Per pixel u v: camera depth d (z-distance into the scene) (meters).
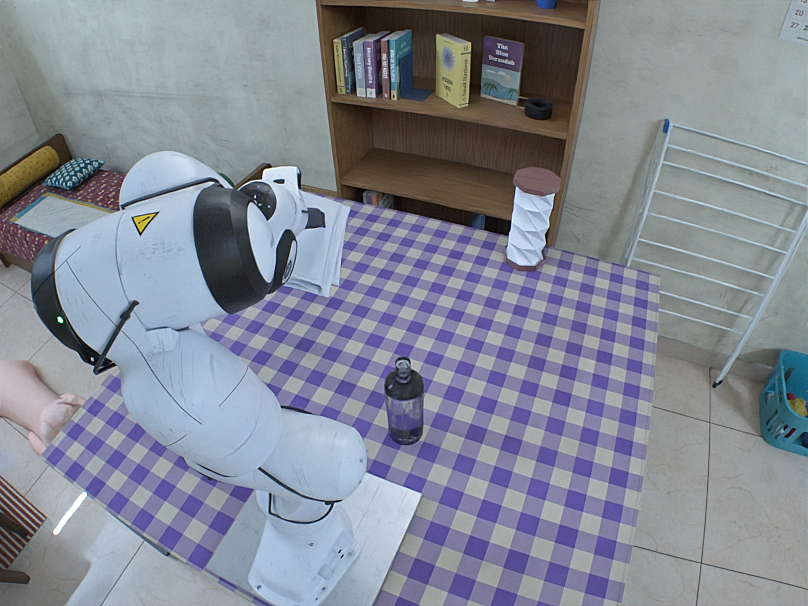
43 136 2.858
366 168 1.803
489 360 1.165
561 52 1.400
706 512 1.526
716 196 1.507
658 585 1.362
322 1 1.299
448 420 1.049
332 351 1.192
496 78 1.429
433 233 1.524
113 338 0.346
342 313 1.283
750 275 1.634
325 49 1.408
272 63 1.847
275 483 0.568
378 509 0.890
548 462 0.970
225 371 0.391
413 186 1.705
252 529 0.857
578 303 1.297
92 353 0.362
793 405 1.701
